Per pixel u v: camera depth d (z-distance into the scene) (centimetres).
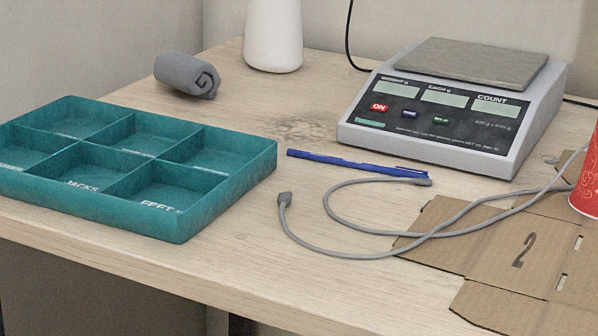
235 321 166.5
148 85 123.2
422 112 104.2
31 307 126.9
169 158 95.5
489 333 70.8
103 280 142.1
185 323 171.1
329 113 115.9
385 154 103.9
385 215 89.3
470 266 80.0
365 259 81.0
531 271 79.6
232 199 89.5
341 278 77.7
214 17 151.2
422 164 101.7
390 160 102.4
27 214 86.4
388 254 81.0
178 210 87.6
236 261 79.7
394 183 96.5
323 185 95.3
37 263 126.0
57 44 119.7
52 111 105.9
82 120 108.6
